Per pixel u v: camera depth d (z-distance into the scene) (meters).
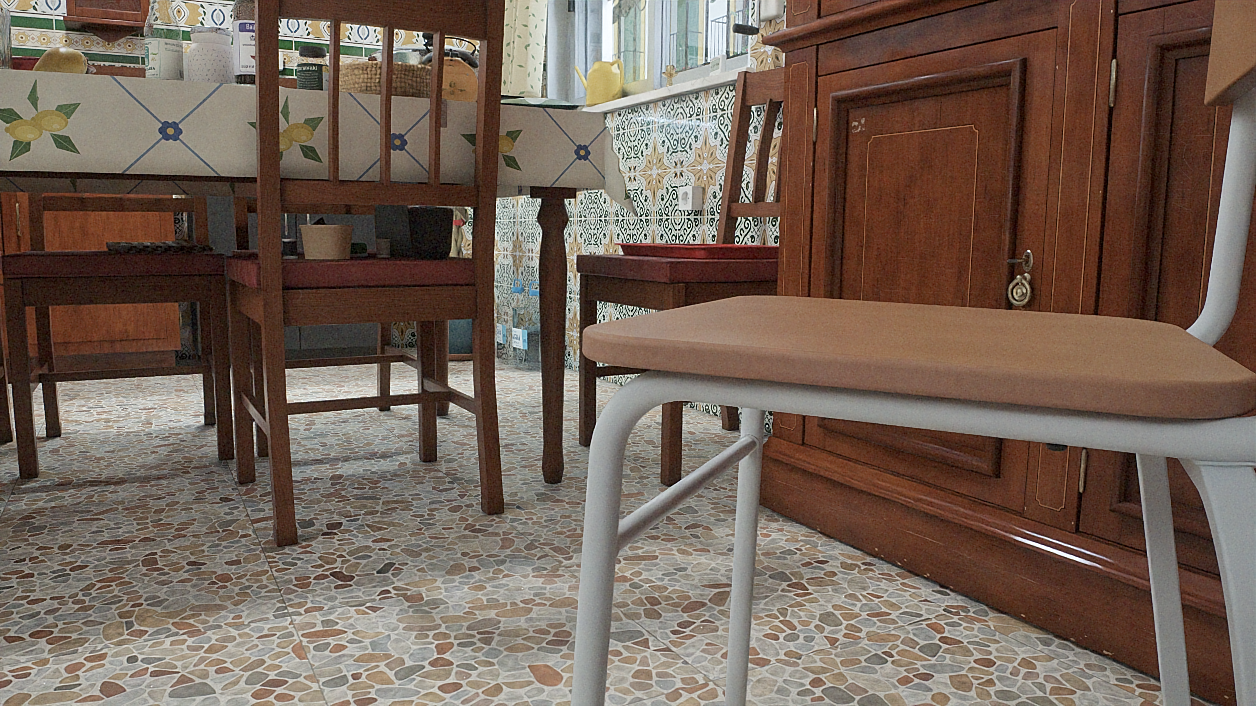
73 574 1.327
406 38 3.804
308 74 1.849
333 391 2.889
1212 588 0.991
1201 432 0.412
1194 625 0.998
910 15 1.334
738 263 1.859
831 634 1.171
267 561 1.401
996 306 1.245
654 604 1.262
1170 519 0.766
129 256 1.857
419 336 1.981
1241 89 0.603
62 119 1.307
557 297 1.801
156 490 1.768
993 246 1.248
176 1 3.364
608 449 0.550
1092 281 1.109
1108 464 1.107
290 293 1.468
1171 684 0.790
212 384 2.347
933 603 1.272
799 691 1.022
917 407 0.468
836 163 1.500
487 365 1.649
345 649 1.110
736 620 0.900
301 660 1.078
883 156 1.421
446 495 1.770
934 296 1.347
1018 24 1.182
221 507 1.668
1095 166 1.095
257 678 1.032
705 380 0.519
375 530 1.557
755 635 1.167
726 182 2.298
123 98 1.345
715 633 1.172
